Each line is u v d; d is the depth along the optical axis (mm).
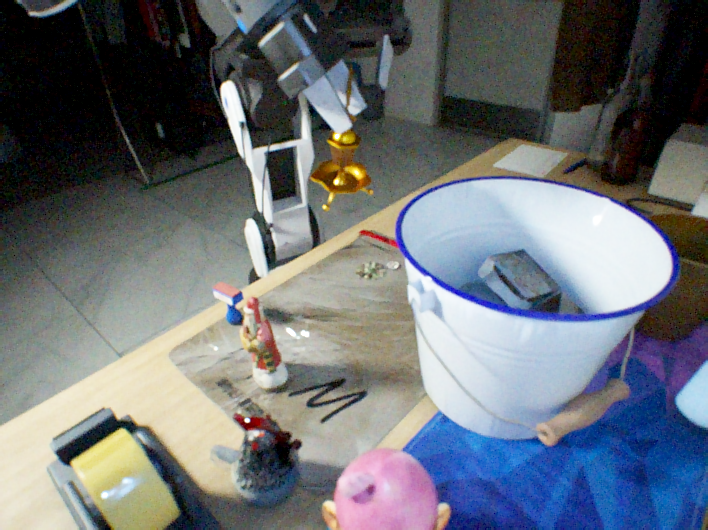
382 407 584
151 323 1896
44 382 1641
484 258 643
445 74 3759
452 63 3674
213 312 758
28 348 1795
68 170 3433
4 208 2908
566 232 585
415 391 603
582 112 3124
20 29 4997
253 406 593
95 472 375
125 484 374
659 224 665
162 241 2469
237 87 977
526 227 612
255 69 912
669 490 477
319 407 587
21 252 2430
